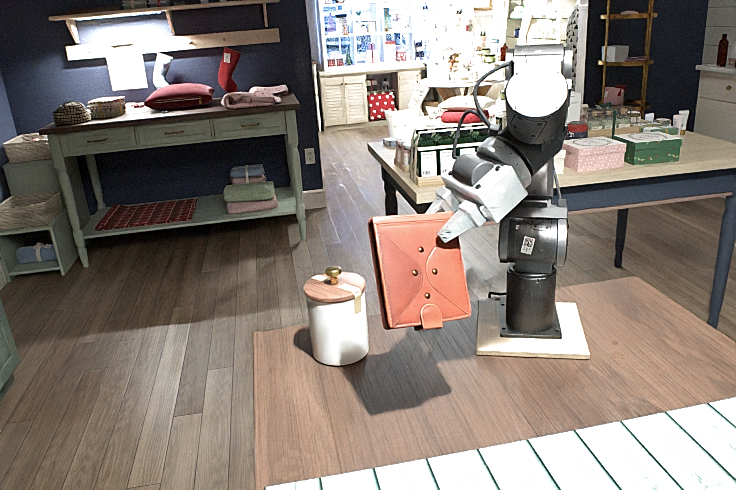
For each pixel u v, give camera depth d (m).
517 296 0.774
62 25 3.772
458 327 0.839
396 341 0.814
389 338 0.823
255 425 0.663
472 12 7.363
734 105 3.822
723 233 2.337
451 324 0.848
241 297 3.123
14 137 3.905
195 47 3.945
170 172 4.231
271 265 3.507
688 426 0.607
